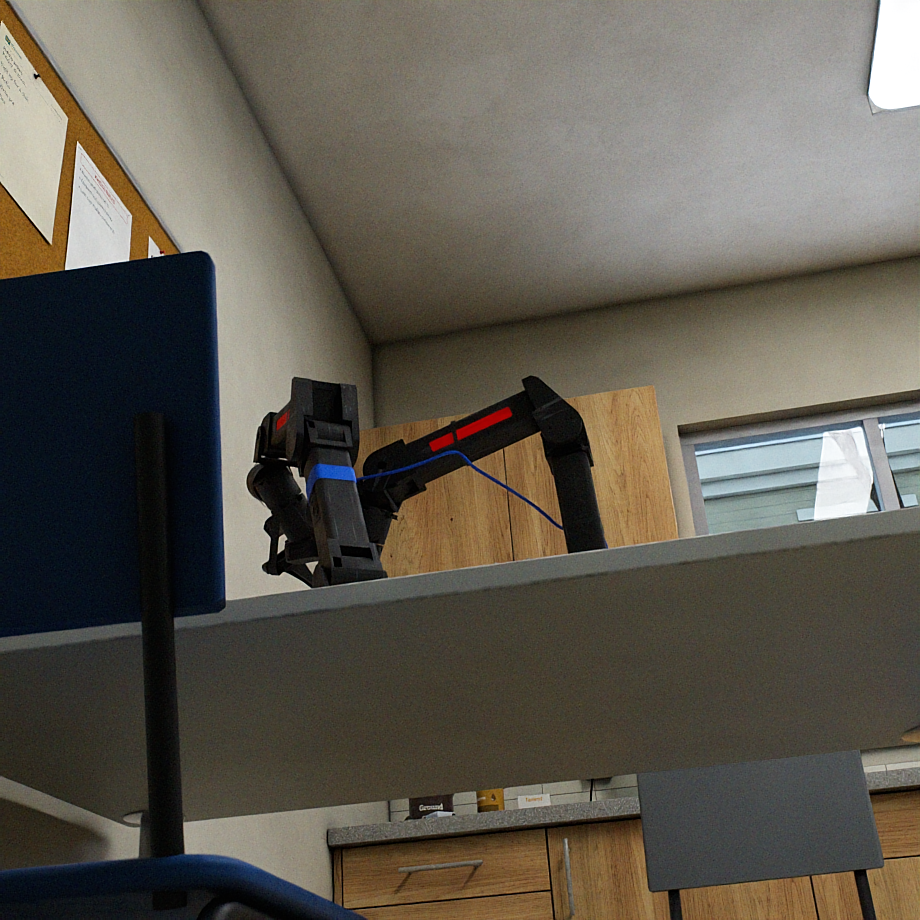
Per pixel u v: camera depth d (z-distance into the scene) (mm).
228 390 2731
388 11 2998
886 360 3902
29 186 1904
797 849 1994
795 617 1190
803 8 3072
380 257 3875
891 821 2745
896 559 1069
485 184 3594
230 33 3028
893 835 2731
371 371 4258
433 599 1085
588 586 1080
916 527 1020
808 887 2718
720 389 3974
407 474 1680
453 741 1530
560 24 3069
